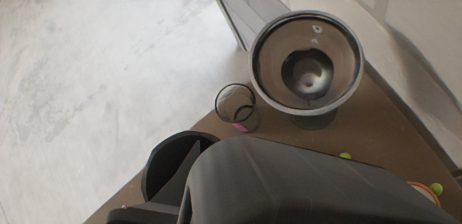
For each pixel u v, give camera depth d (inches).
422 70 13.42
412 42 12.55
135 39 63.03
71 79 65.42
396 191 2.12
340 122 17.54
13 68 70.73
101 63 64.11
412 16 11.23
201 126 19.10
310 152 2.38
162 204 5.39
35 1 72.63
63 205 61.90
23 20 72.62
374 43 15.69
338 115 17.60
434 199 13.61
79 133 63.05
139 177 19.54
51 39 68.74
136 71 61.90
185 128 58.15
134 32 63.34
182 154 17.59
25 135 66.61
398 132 16.84
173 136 16.21
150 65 61.38
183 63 59.91
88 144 62.21
